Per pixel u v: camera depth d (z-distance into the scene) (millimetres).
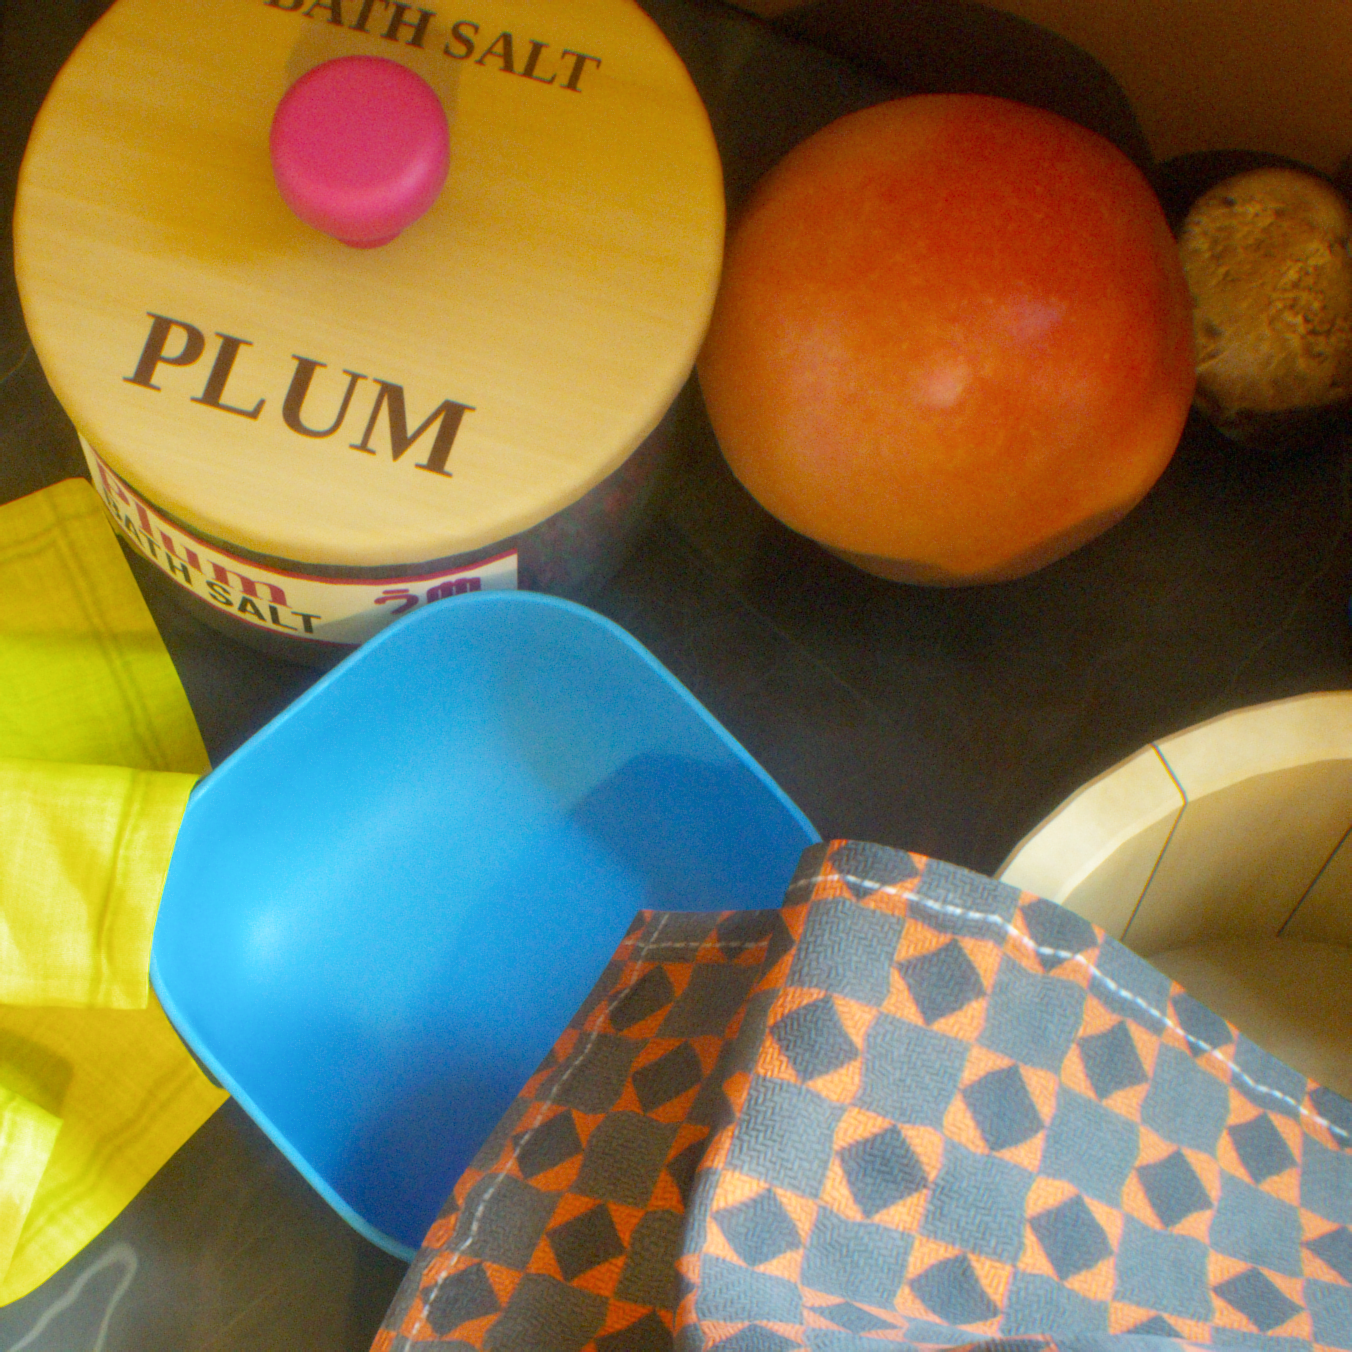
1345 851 502
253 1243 562
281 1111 550
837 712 578
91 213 534
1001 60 590
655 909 565
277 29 540
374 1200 548
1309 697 466
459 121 534
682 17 611
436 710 566
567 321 525
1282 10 537
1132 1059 461
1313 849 501
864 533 539
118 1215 564
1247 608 579
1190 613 579
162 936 536
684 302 525
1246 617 579
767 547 586
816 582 584
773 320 526
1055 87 590
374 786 568
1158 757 465
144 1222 564
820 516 540
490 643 553
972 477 524
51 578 591
